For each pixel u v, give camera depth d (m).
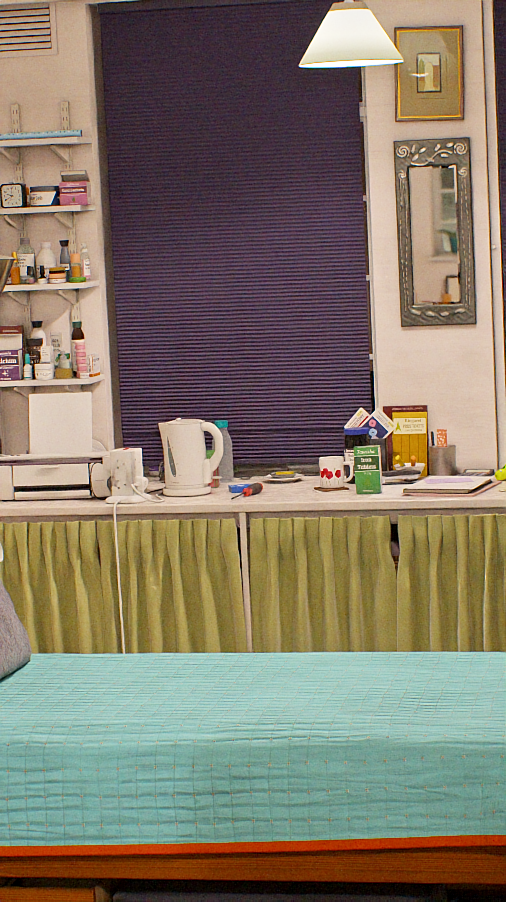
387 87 7.640
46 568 7.422
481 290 7.656
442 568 7.179
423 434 7.715
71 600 7.450
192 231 7.863
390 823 5.164
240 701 5.556
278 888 5.464
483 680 5.697
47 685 5.845
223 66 7.775
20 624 6.074
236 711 5.450
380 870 5.227
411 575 7.189
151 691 5.716
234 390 7.898
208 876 5.309
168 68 7.813
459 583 7.150
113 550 7.374
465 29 7.568
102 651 7.432
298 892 5.426
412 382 7.737
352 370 7.808
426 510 7.195
